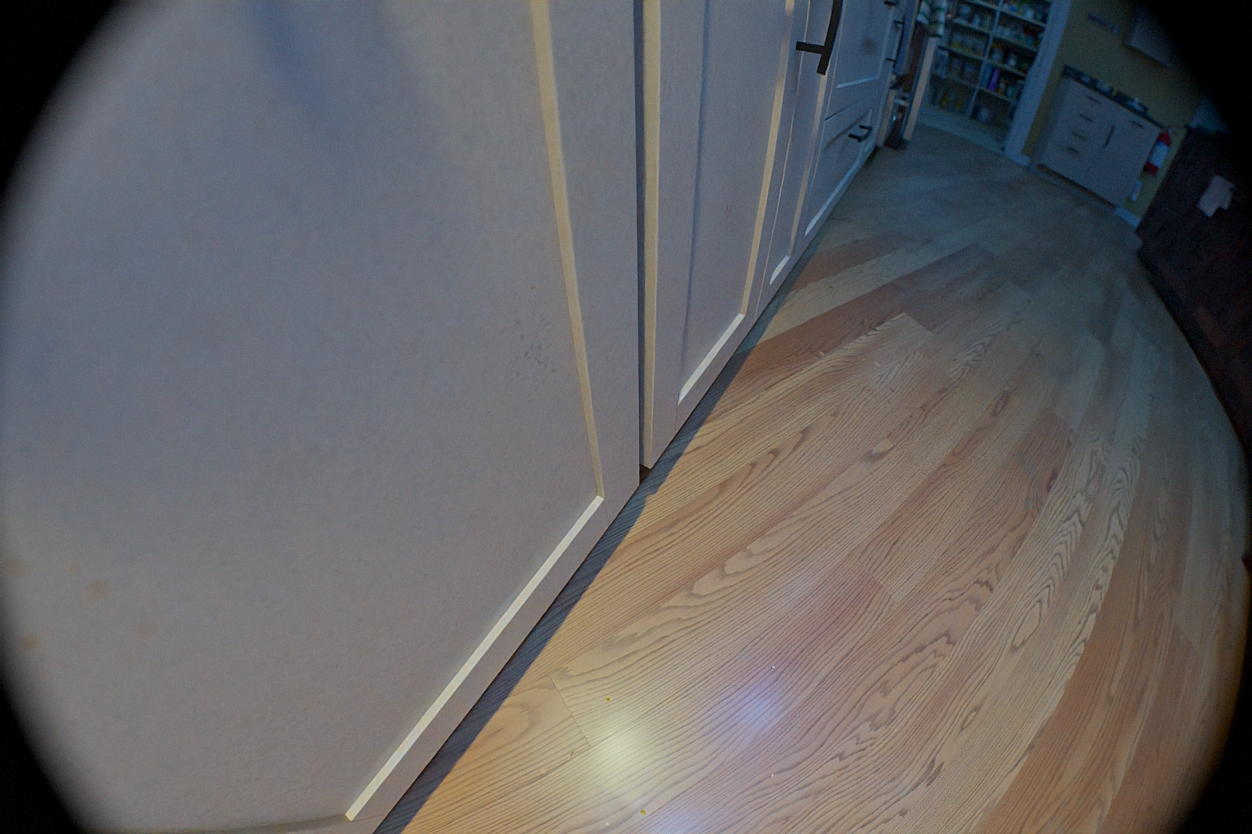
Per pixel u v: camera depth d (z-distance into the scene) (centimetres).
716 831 34.6
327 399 13.2
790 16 28.3
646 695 44.4
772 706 42.8
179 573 9.5
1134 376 77.4
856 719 40.7
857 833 32.5
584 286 22.8
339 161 9.7
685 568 54.0
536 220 18.3
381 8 7.8
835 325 84.7
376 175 11.0
